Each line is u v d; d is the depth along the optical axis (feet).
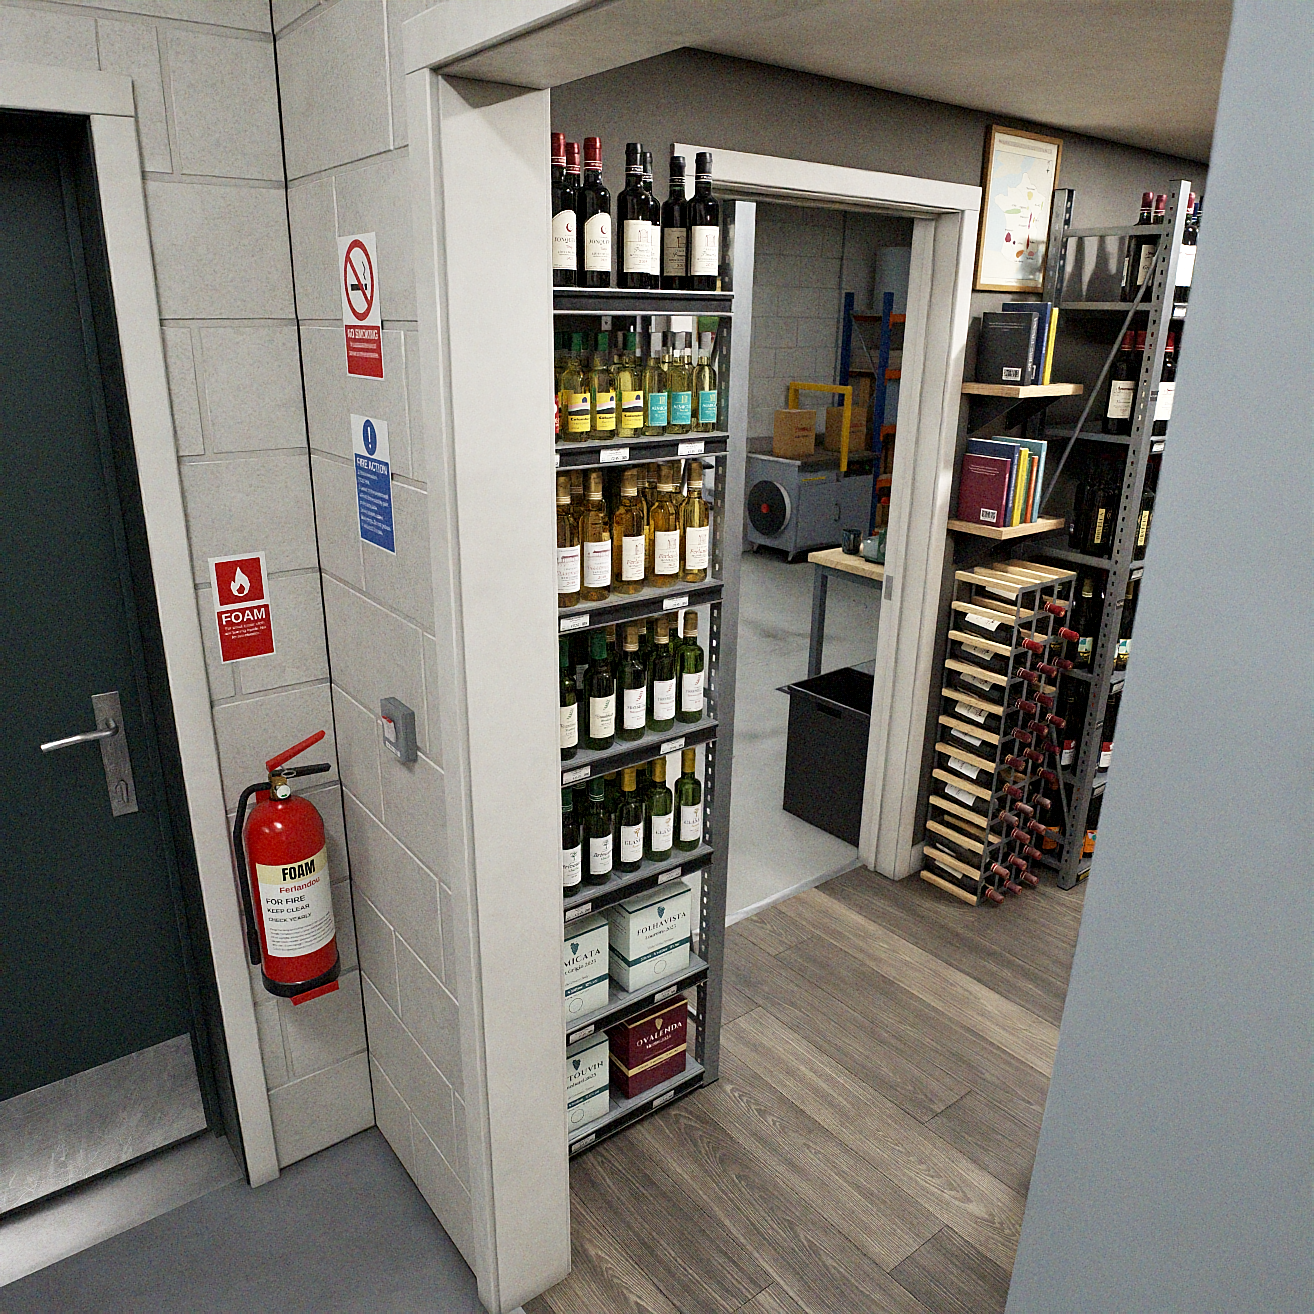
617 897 6.912
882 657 10.653
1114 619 9.947
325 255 5.236
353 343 5.135
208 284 5.415
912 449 9.787
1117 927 1.979
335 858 6.833
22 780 6.083
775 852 11.681
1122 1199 2.056
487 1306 6.202
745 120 7.258
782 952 9.845
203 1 5.034
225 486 5.756
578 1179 7.209
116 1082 6.950
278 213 5.532
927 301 9.328
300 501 6.045
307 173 5.239
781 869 11.324
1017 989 9.319
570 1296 6.325
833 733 11.732
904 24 6.173
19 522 5.713
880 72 7.429
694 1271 6.507
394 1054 6.905
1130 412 9.610
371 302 4.863
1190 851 1.811
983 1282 6.434
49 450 5.710
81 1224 6.718
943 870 10.993
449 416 4.398
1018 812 10.880
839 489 25.082
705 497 33.986
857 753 11.497
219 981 6.496
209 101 5.177
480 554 4.654
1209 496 1.684
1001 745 10.250
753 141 7.351
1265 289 1.550
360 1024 7.321
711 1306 6.270
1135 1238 2.038
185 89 5.097
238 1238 6.675
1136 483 9.503
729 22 3.209
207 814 6.152
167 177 5.165
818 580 13.284
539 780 5.220
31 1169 6.735
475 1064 5.542
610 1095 7.719
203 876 6.244
